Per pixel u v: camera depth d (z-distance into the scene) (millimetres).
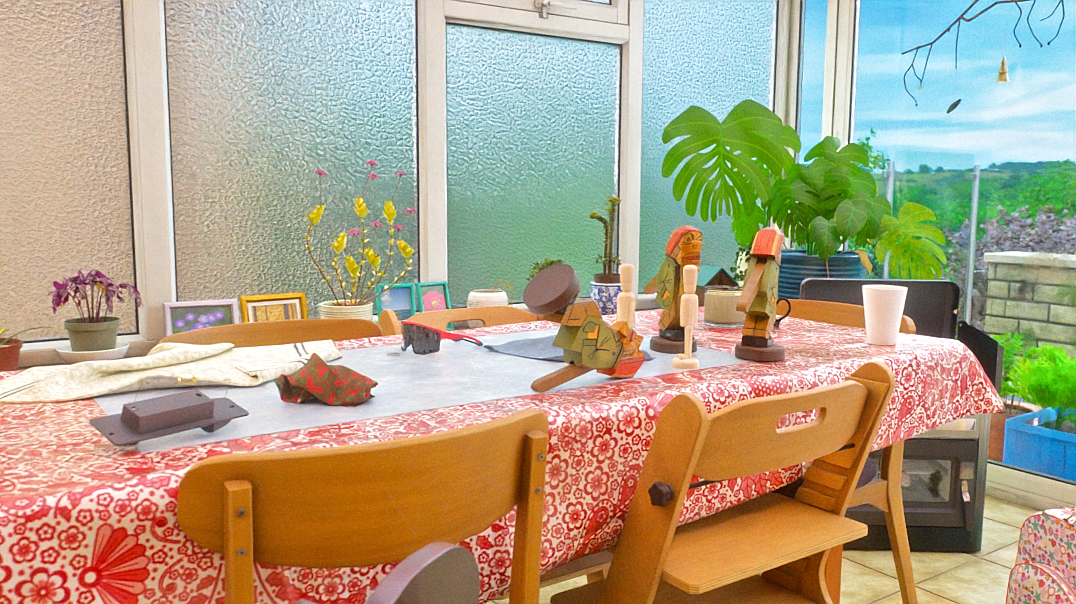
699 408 1232
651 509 1323
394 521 1033
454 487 1071
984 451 2673
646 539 1336
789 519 1549
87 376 1474
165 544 988
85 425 1223
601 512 1347
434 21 2858
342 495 998
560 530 1295
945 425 2667
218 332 1824
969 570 2595
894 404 1763
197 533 980
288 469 973
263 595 1060
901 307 1899
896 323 1902
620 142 3371
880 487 2101
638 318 2268
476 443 1082
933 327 2975
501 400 1388
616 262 3224
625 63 3331
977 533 2703
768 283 1696
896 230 3231
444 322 2187
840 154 3333
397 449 1014
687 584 1295
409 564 837
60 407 1320
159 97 2417
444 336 1753
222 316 2504
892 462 2109
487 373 1582
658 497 1269
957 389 1883
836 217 3186
